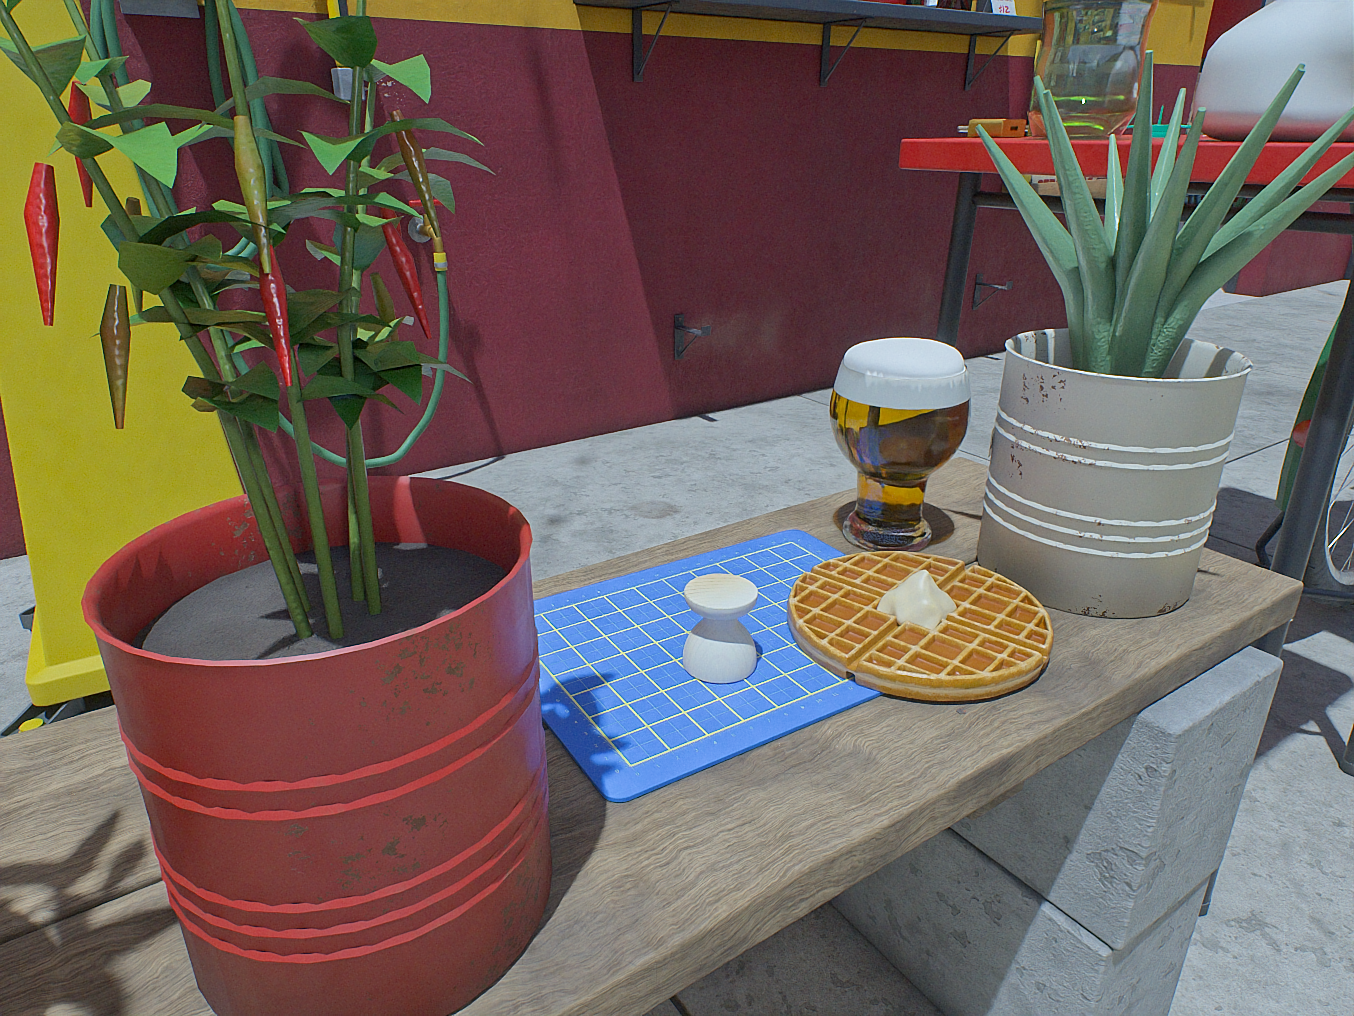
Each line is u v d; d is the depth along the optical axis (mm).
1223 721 616
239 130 243
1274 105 503
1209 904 921
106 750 507
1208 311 3903
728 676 556
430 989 343
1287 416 2502
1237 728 637
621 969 375
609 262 2218
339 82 1699
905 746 508
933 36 2572
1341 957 881
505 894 359
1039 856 690
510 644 331
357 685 284
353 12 1729
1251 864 991
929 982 828
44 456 1022
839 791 473
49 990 367
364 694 286
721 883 416
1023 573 660
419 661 293
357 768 295
